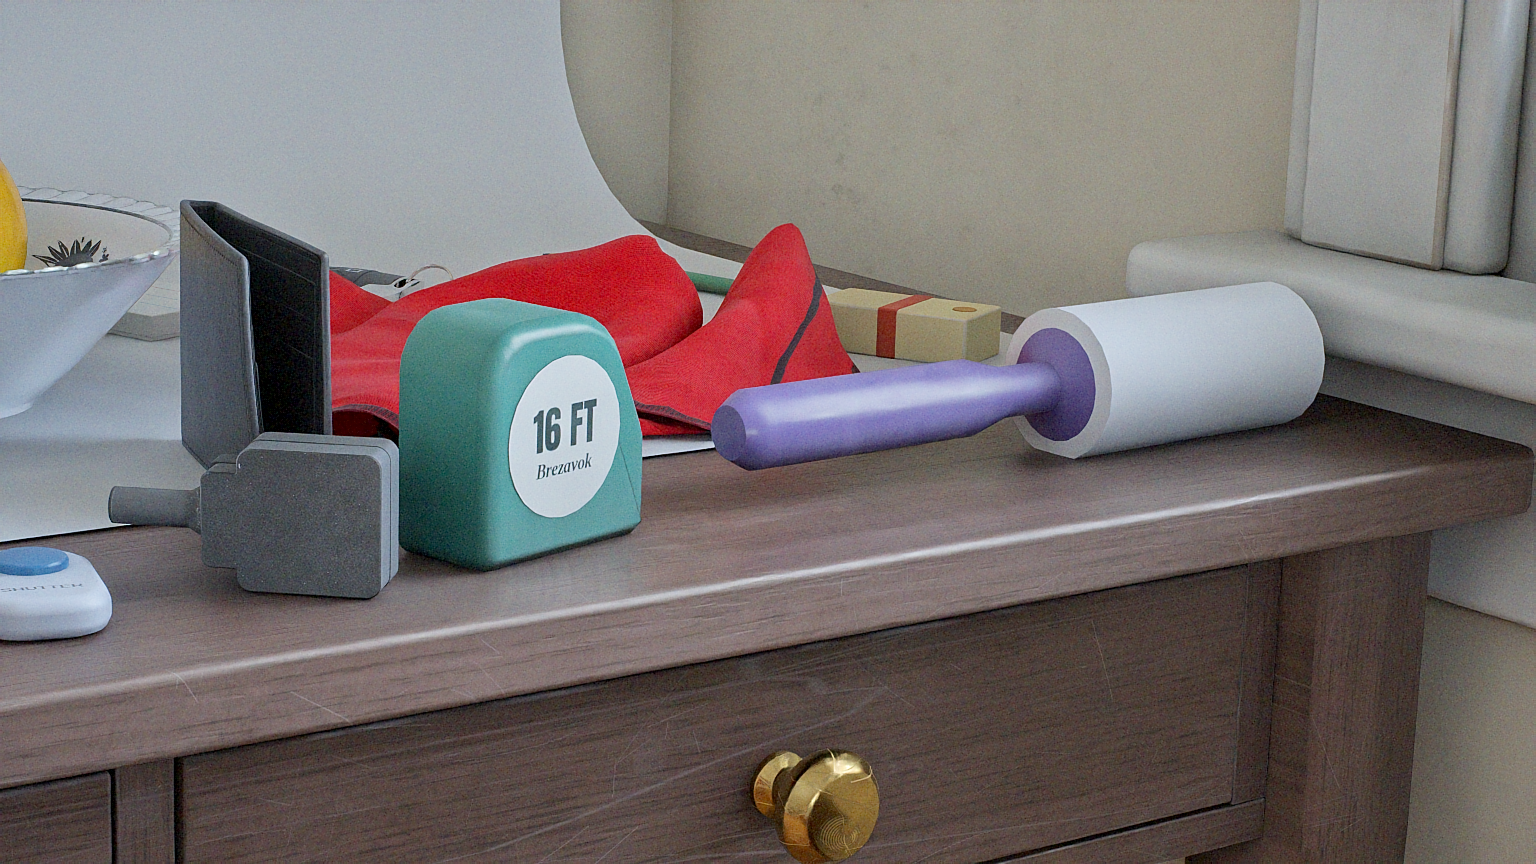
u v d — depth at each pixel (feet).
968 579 2.850
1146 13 3.922
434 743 2.685
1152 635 3.188
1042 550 2.899
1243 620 3.267
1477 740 3.603
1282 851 3.340
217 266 2.848
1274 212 3.778
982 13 4.176
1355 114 3.551
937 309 3.642
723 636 2.692
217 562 2.593
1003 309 4.204
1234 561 3.059
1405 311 3.305
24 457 3.023
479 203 4.368
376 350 3.354
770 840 2.934
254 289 2.956
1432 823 3.673
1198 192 3.880
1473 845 3.625
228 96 4.245
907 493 3.016
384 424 3.165
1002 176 4.178
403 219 4.276
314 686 2.455
